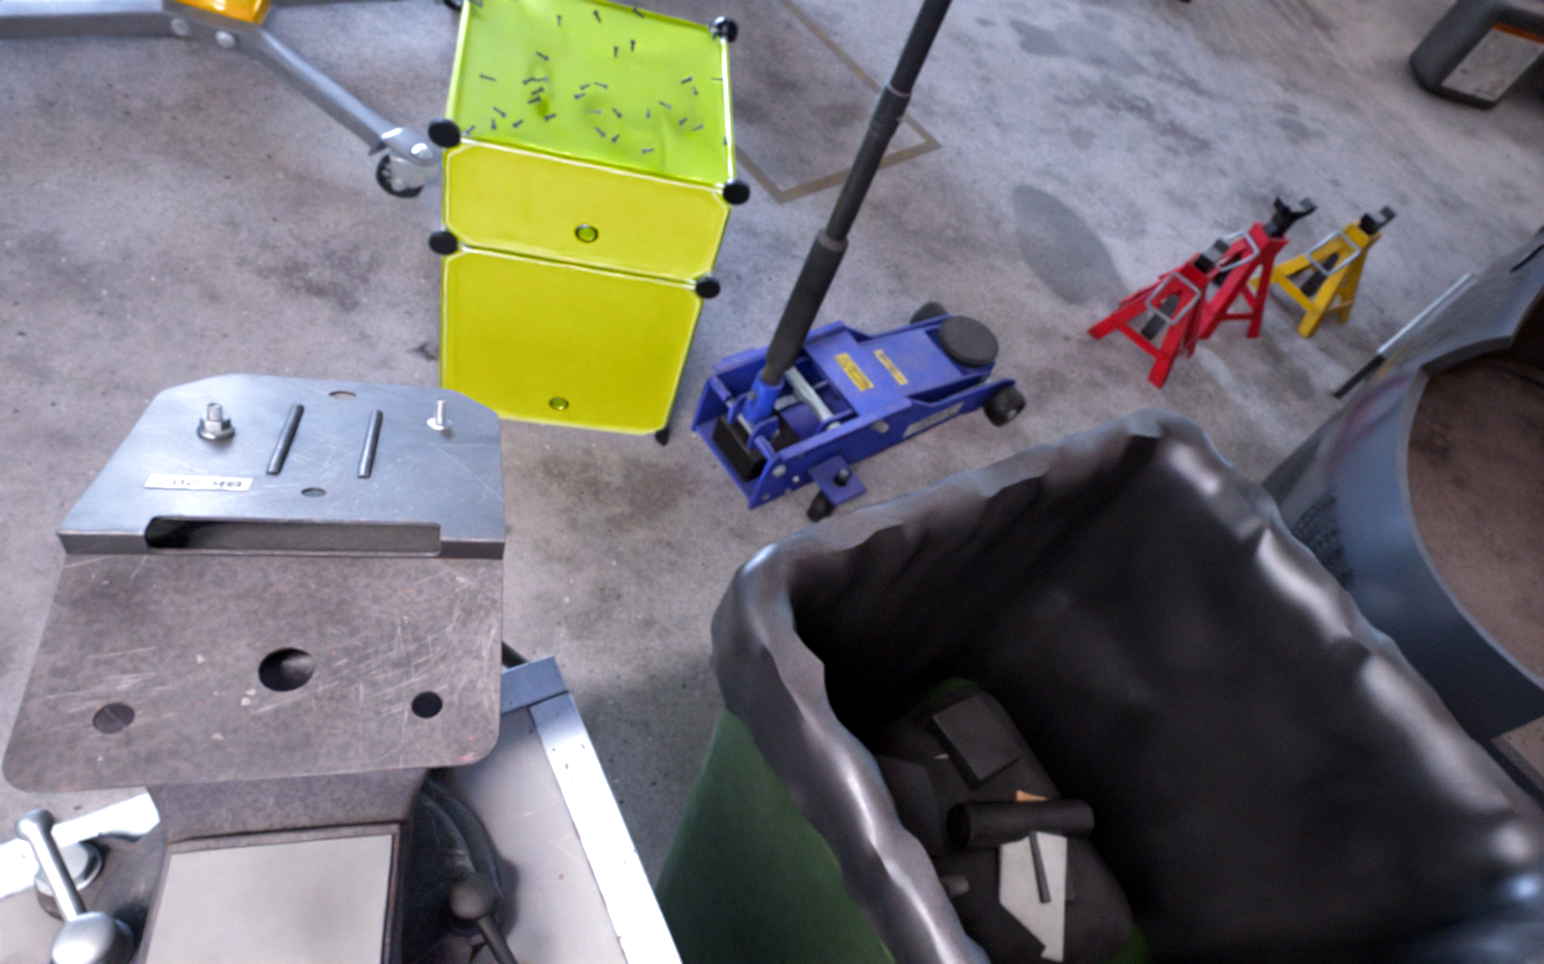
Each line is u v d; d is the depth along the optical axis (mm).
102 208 1800
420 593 422
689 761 1538
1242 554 893
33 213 1756
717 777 891
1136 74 3179
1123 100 3067
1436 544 2321
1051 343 2341
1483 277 2041
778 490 1798
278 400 514
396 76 2203
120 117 1923
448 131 1307
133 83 1978
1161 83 3192
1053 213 2637
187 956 395
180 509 408
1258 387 2467
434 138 1314
